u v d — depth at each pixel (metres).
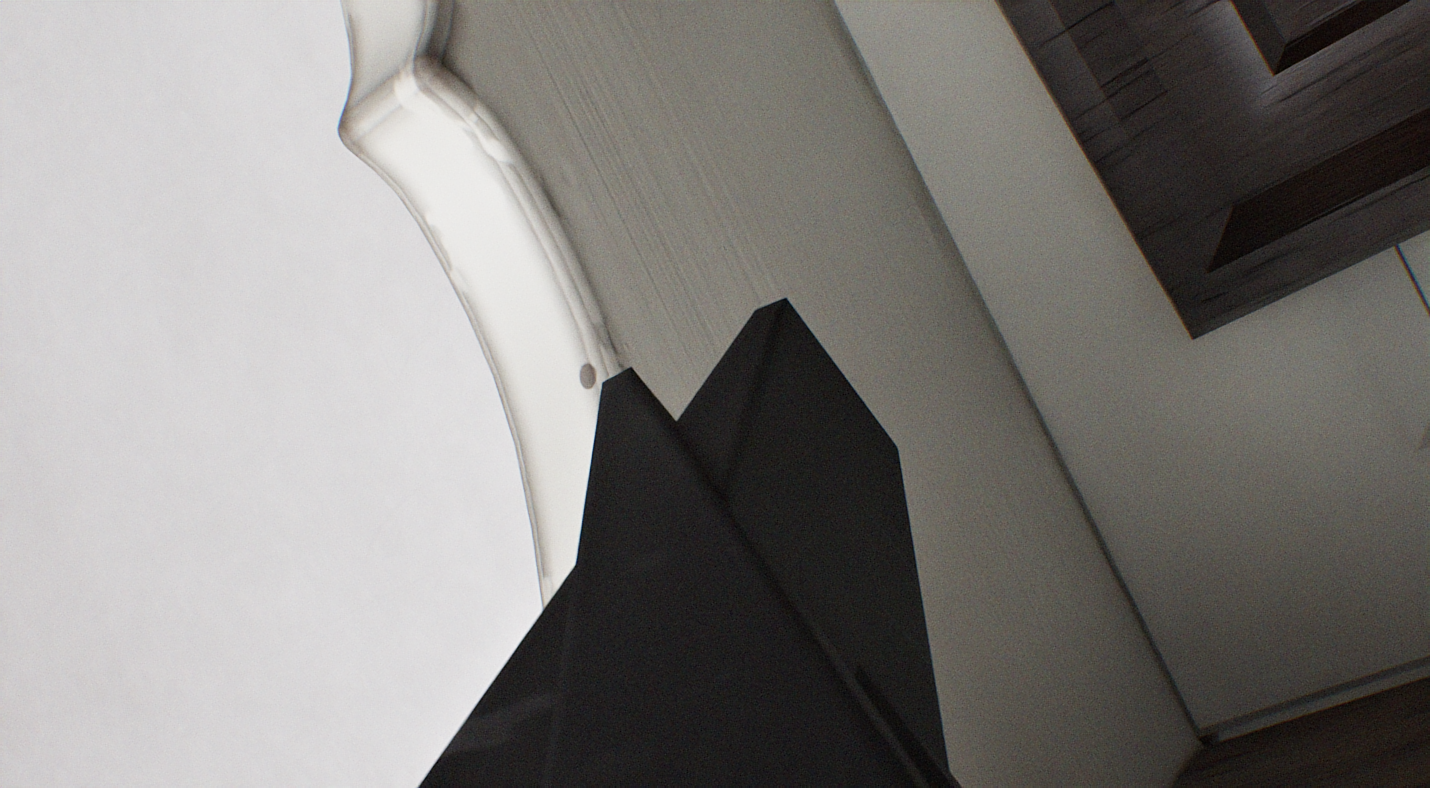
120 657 0.561
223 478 0.515
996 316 0.326
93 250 0.523
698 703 0.052
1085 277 0.315
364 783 0.512
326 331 0.478
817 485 0.069
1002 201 0.320
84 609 0.566
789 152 0.298
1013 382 0.327
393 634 0.491
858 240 0.304
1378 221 0.262
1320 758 0.277
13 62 0.523
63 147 0.519
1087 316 0.316
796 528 0.066
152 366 0.520
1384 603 0.299
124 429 0.534
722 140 0.283
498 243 0.246
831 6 0.332
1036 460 0.321
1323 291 0.293
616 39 0.272
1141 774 0.304
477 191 0.245
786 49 0.311
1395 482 0.294
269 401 0.497
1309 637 0.308
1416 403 0.292
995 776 0.270
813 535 0.067
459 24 0.243
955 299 0.322
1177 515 0.316
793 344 0.072
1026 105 0.313
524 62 0.251
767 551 0.063
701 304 0.260
